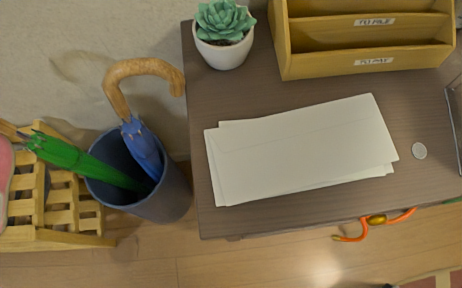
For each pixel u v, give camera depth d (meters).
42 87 0.660
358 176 0.422
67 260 1.165
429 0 0.431
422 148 0.433
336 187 0.423
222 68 0.472
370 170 0.424
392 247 1.143
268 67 0.482
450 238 1.138
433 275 1.092
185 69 0.486
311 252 1.152
